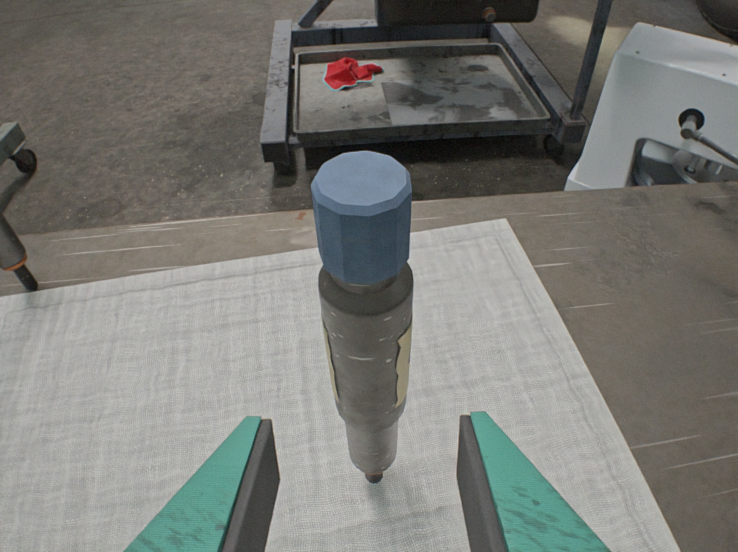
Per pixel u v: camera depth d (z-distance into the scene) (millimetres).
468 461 83
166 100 2162
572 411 214
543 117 1682
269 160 1617
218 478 77
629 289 262
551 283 266
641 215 303
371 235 88
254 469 80
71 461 199
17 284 269
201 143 1914
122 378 227
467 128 1686
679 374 226
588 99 2133
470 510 81
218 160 1833
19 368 230
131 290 264
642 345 238
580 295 260
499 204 311
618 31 2687
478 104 1814
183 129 1989
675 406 215
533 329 244
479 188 1702
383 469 169
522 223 299
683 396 218
